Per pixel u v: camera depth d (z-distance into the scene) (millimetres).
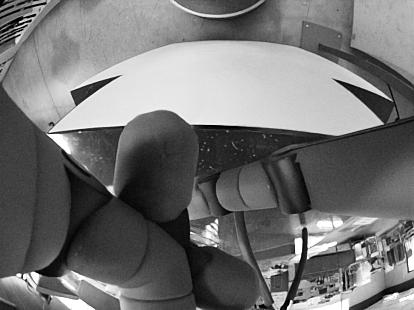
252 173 53
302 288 4139
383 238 3183
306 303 3645
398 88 221
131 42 811
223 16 522
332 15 501
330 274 3848
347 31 537
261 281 101
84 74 971
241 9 485
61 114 1305
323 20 551
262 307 295
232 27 724
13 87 892
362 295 2974
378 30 299
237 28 725
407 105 657
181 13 675
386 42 288
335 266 4026
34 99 1120
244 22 691
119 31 740
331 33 590
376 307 1841
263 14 632
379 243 4053
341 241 3349
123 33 755
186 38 800
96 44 788
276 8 586
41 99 1132
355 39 523
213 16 526
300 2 513
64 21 550
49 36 600
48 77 933
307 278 3980
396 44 226
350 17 452
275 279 4625
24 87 952
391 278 2522
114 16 646
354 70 712
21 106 1186
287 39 717
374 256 2535
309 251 352
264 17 645
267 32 712
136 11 644
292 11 574
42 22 440
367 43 435
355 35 507
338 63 724
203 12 513
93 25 664
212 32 761
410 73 216
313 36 648
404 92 199
